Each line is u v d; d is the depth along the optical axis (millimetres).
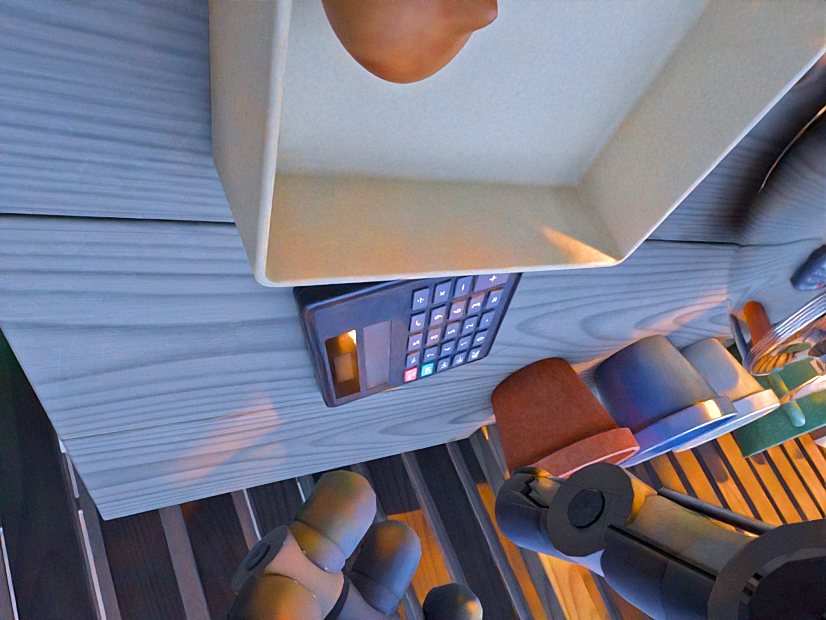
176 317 192
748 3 139
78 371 200
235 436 309
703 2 148
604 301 332
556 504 89
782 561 53
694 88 156
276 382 267
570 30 141
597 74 158
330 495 93
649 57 160
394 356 260
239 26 91
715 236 304
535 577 479
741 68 144
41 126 116
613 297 331
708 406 400
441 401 391
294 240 139
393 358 262
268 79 85
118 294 171
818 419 532
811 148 213
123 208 143
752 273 237
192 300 187
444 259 158
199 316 197
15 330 169
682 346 516
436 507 532
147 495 343
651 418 417
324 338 219
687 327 456
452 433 487
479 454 513
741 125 147
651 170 174
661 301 371
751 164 245
